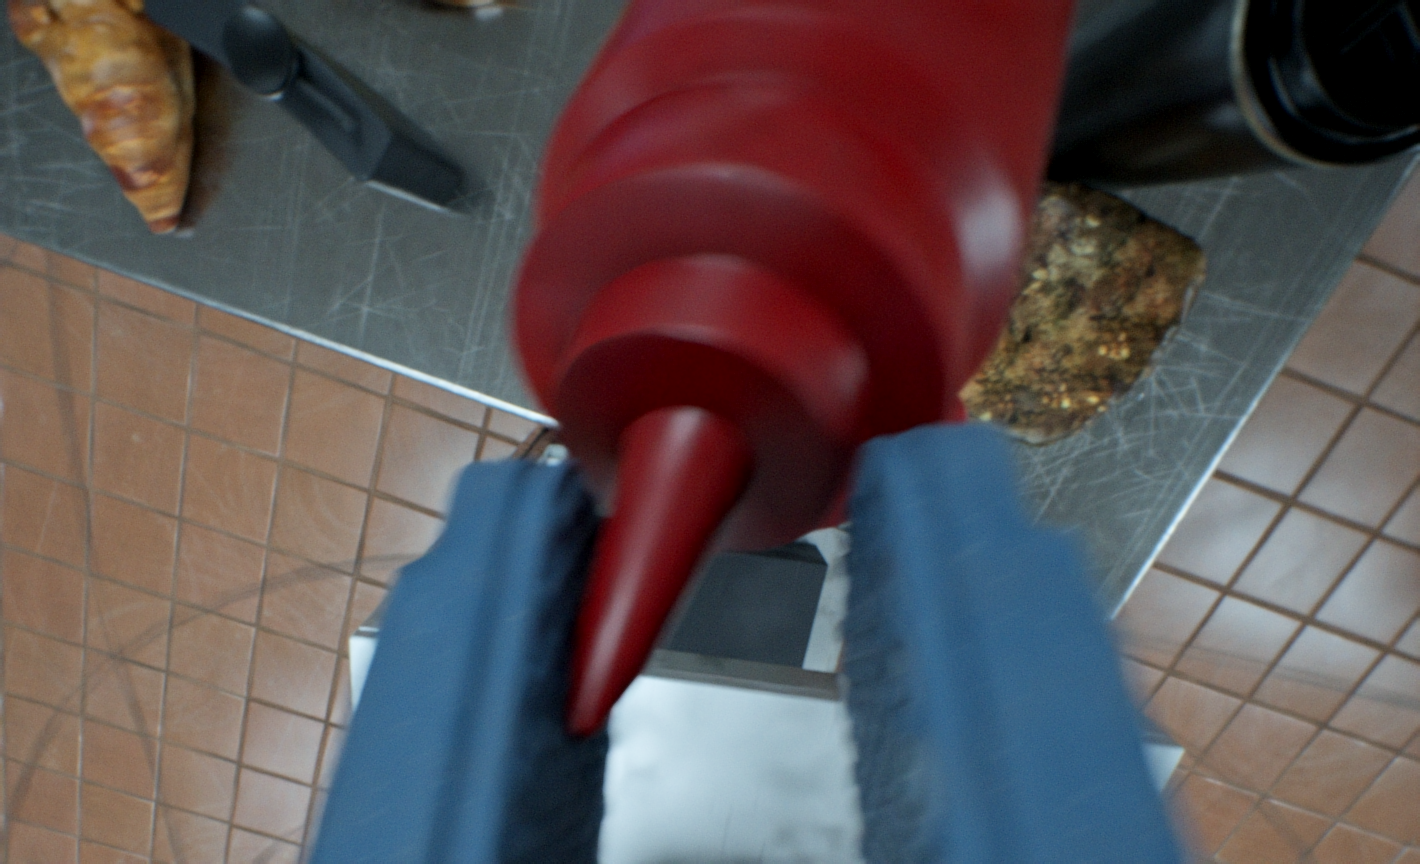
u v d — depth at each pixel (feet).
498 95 1.292
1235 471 4.253
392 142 0.998
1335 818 5.137
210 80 1.307
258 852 5.806
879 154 0.224
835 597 4.182
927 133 0.232
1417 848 5.196
